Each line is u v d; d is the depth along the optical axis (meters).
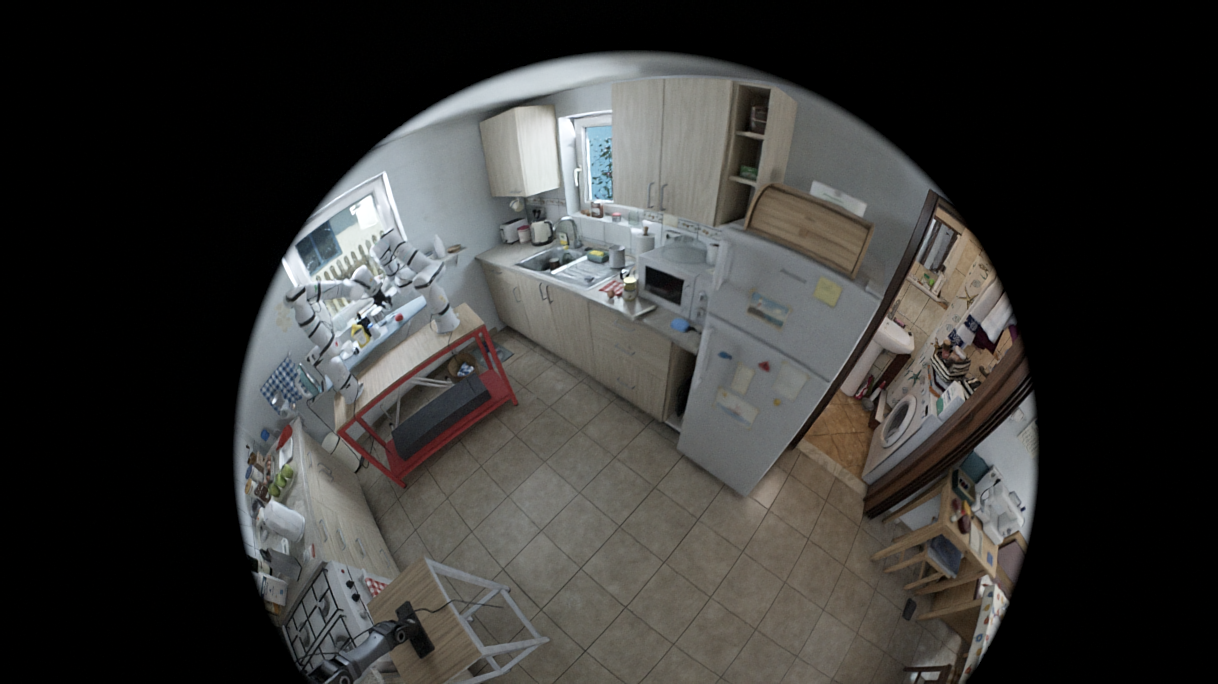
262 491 0.767
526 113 0.984
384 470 1.600
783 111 0.523
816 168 0.743
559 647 1.389
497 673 1.140
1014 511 0.686
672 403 1.914
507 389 2.037
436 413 1.875
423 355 1.427
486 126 1.089
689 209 1.052
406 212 1.269
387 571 1.290
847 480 1.911
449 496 1.823
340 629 0.637
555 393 2.281
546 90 0.820
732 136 0.679
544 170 1.446
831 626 1.400
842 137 0.539
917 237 0.643
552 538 1.711
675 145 0.820
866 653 1.270
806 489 1.880
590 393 2.280
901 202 0.592
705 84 0.505
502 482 1.889
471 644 0.692
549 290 1.779
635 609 1.512
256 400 0.919
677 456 2.005
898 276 0.838
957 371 1.089
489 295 2.385
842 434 2.124
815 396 1.000
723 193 0.915
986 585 0.790
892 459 1.593
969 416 0.880
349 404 1.257
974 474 0.977
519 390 2.304
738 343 1.092
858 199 0.658
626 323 1.551
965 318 0.978
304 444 1.137
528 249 1.967
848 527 1.727
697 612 1.501
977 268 0.826
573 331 1.950
